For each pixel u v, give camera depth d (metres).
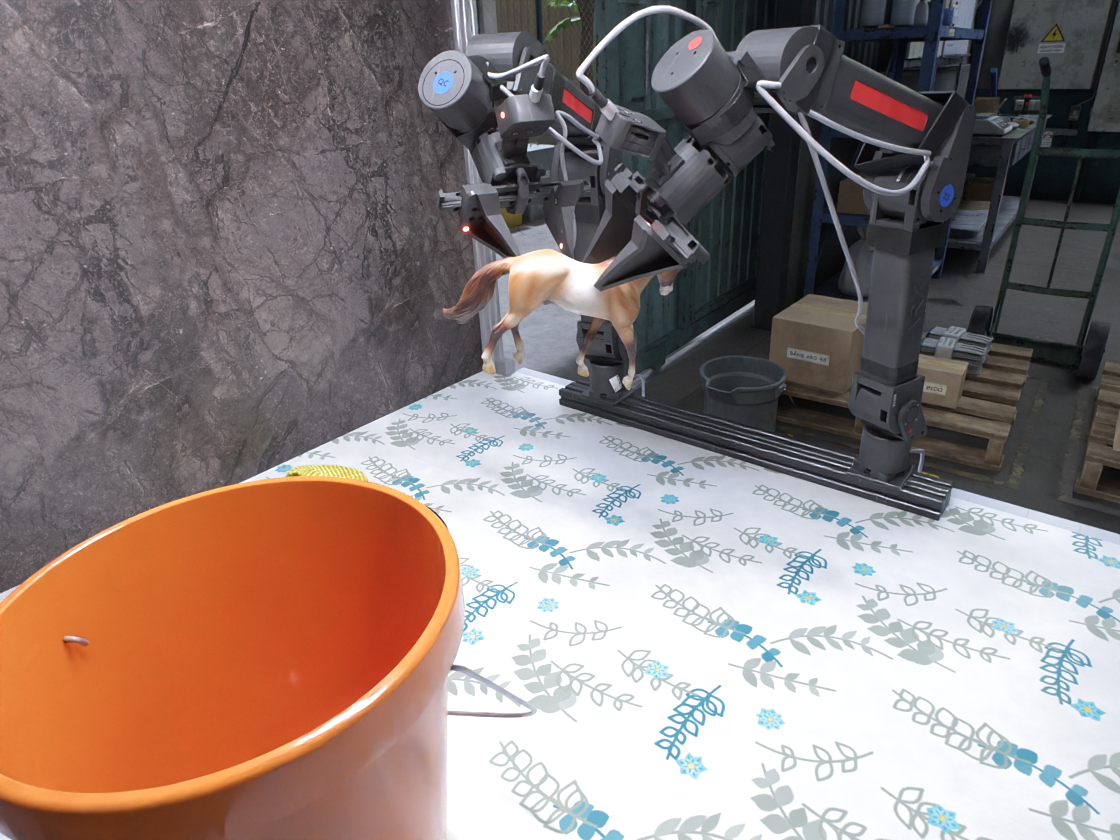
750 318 3.814
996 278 4.347
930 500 0.907
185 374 0.952
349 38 1.023
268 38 0.933
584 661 0.717
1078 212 6.039
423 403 1.286
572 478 1.036
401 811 0.398
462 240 1.289
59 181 0.790
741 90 0.592
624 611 0.781
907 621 0.753
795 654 0.716
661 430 1.138
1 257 0.765
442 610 0.386
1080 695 0.658
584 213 1.012
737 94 0.590
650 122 0.607
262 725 0.565
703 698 0.670
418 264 1.222
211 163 0.914
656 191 0.629
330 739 0.317
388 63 1.083
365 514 0.513
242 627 0.537
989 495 2.222
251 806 0.305
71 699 0.436
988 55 6.469
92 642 0.455
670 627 0.756
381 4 1.049
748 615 0.769
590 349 1.144
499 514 0.958
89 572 0.453
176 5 0.839
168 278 0.906
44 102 0.762
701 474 1.035
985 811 0.560
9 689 0.389
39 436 0.834
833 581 0.814
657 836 0.552
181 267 0.915
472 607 0.794
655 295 3.083
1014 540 0.871
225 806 0.299
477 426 1.196
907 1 3.142
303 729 0.581
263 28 0.924
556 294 0.673
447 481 1.039
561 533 0.915
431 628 0.374
